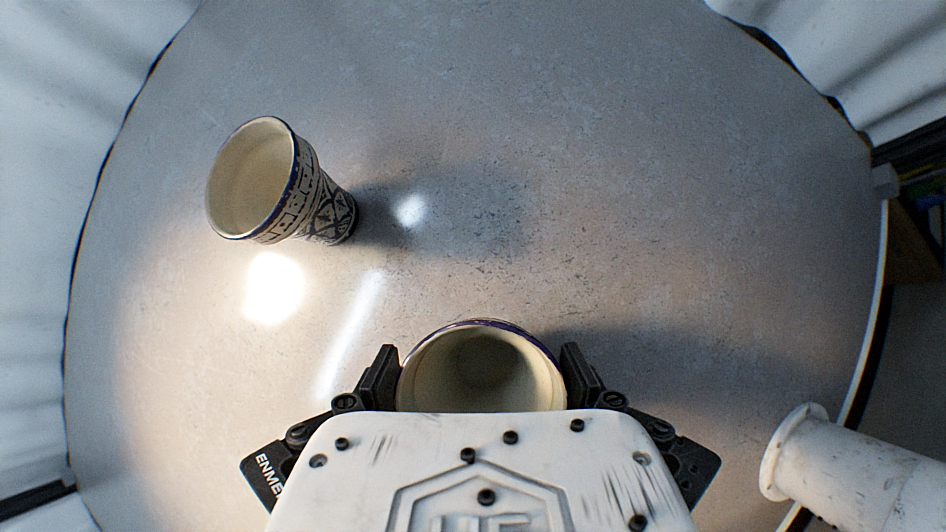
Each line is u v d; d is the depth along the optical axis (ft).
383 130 0.902
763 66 0.799
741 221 0.779
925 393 1.397
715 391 0.749
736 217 0.782
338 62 0.946
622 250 0.812
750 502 0.685
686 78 0.828
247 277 0.910
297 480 0.195
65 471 0.965
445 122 0.885
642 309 0.794
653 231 0.807
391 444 0.239
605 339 0.798
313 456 0.223
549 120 0.857
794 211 0.756
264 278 0.903
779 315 0.740
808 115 0.764
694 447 0.275
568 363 0.444
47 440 0.859
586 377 0.388
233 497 0.861
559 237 0.830
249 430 0.872
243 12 1.062
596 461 0.213
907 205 1.657
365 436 0.247
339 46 0.954
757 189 0.778
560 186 0.840
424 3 0.939
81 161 0.964
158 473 0.909
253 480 0.243
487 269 0.841
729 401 0.740
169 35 1.110
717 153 0.801
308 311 0.879
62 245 1.000
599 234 0.821
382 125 0.903
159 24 0.993
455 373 0.721
